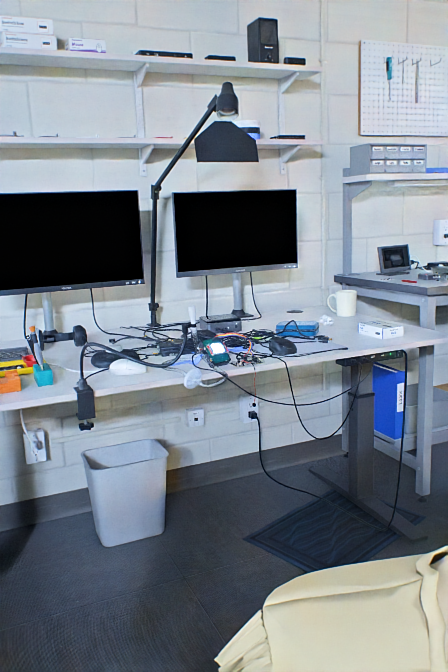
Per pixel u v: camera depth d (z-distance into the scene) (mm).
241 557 2061
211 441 2608
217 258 2213
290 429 2759
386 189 2744
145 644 1661
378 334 1923
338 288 2732
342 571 396
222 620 1746
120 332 2211
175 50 2263
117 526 2148
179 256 2154
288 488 2559
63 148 2165
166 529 2266
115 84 2202
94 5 2125
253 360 1659
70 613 1805
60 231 1978
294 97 2487
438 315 2997
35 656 1633
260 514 2349
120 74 2199
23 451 2293
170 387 2488
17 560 2100
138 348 1839
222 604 1817
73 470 2384
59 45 2102
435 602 340
